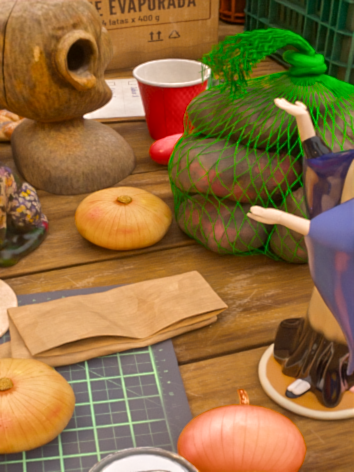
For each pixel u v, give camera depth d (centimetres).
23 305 55.1
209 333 52.8
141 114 84.9
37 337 48.8
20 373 42.5
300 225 33.2
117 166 70.5
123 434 44.2
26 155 68.5
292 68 50.7
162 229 59.4
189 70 77.1
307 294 56.5
